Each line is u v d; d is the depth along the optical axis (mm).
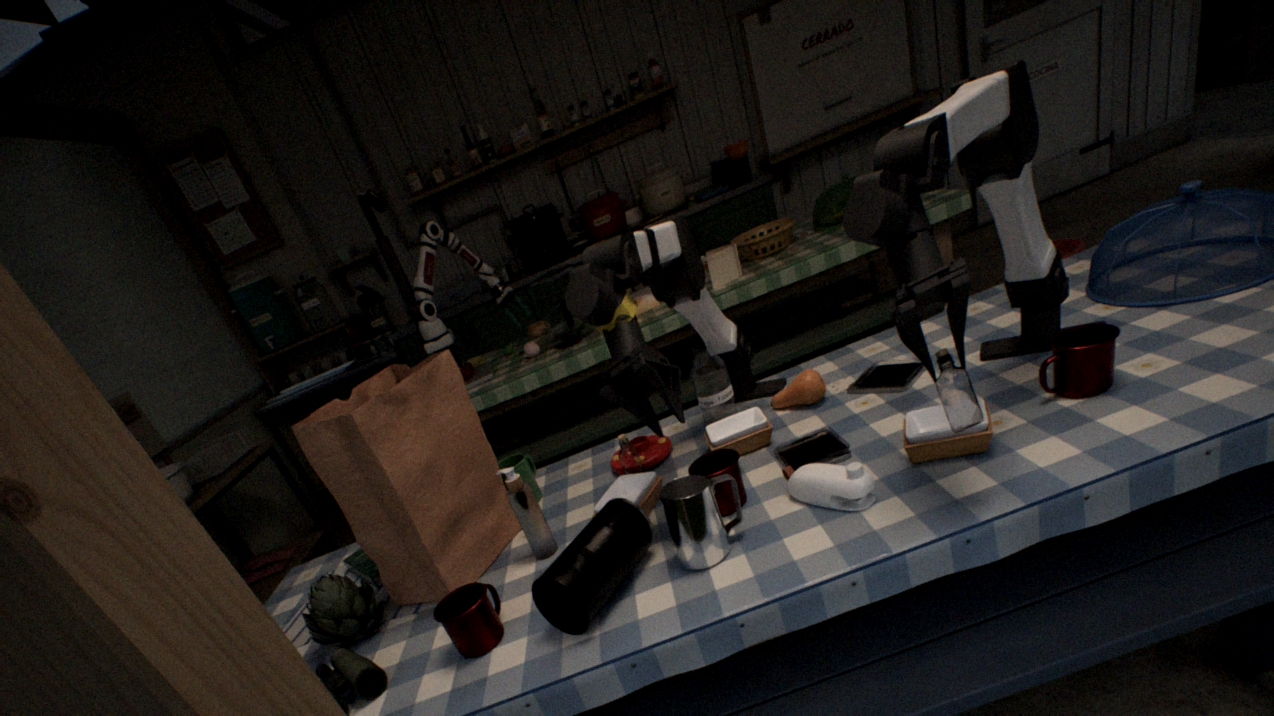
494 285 2786
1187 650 1427
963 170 945
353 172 4162
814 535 926
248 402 4219
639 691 1950
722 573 931
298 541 3611
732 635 863
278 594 1494
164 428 4776
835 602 855
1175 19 4260
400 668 1033
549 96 4087
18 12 3391
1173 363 959
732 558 953
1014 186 932
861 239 750
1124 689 1405
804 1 4000
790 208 4545
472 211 4338
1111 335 951
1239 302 1035
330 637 1110
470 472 1176
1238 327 976
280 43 3821
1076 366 946
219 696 316
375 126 4056
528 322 4133
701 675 1244
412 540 1091
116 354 4508
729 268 2500
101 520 284
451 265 4478
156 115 3916
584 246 4133
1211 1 5615
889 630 1166
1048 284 1052
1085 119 4462
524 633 987
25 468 258
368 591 1158
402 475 1033
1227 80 5623
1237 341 947
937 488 913
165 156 3989
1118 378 979
